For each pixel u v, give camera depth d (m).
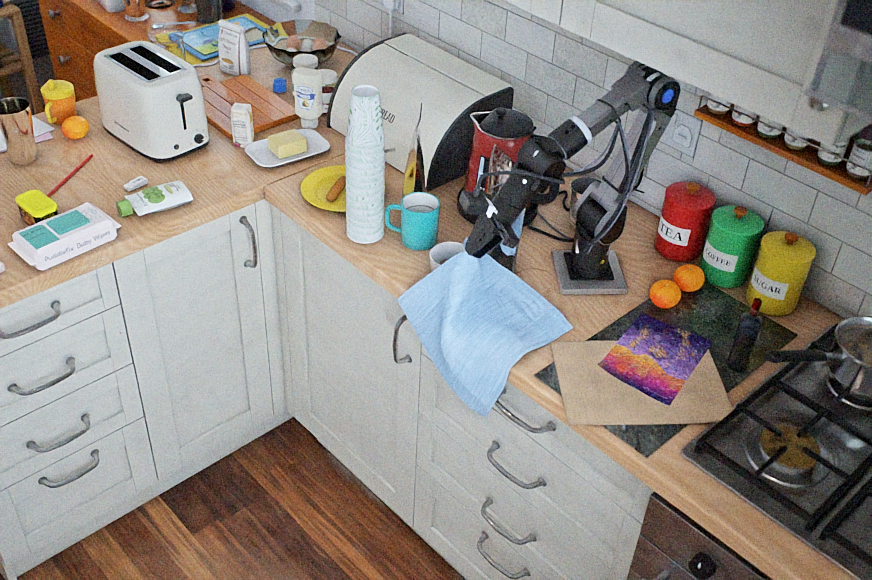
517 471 1.952
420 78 2.249
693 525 1.565
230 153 2.275
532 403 1.818
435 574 2.439
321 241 2.074
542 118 2.303
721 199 2.007
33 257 1.870
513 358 1.748
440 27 2.443
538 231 2.077
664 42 1.561
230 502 2.584
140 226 2.026
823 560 1.444
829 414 1.642
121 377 2.211
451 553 2.299
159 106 2.137
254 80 2.535
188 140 2.231
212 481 2.637
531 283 1.940
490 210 1.734
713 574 1.562
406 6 2.509
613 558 1.812
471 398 1.866
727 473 1.562
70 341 2.059
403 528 2.546
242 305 2.373
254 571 2.420
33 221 1.979
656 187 2.125
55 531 2.304
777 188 1.896
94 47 3.078
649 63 1.600
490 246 1.777
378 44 2.367
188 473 2.634
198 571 2.411
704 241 2.087
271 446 2.747
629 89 1.706
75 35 3.156
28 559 2.371
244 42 2.566
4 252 1.933
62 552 2.435
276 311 2.471
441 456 2.161
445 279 1.823
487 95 2.174
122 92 2.167
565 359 1.756
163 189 2.083
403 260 1.979
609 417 1.646
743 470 1.531
